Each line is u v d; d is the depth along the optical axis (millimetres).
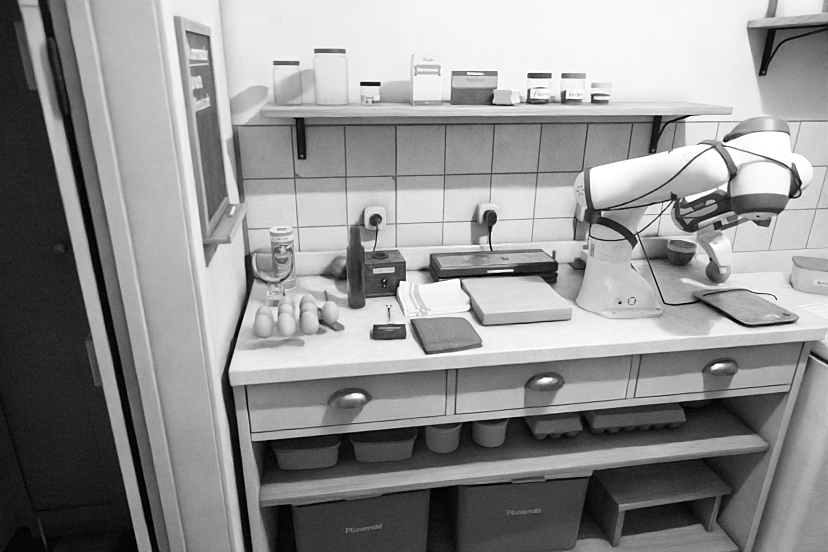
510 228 1821
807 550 1649
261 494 1407
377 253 1612
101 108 882
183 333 1050
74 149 945
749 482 1699
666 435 1646
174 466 1148
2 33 1332
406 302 1527
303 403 1296
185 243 991
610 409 1646
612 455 1560
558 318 1440
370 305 1533
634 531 1815
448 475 1478
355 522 1580
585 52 1660
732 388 1495
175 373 1075
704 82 1753
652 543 1770
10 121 1400
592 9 1620
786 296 1748
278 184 1650
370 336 1359
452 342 1308
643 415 1633
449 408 1371
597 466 1532
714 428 1680
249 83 1540
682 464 1851
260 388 1264
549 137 1734
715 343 1391
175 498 1164
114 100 893
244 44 1504
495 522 1663
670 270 1816
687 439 1630
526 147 1734
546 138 1734
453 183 1736
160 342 1048
